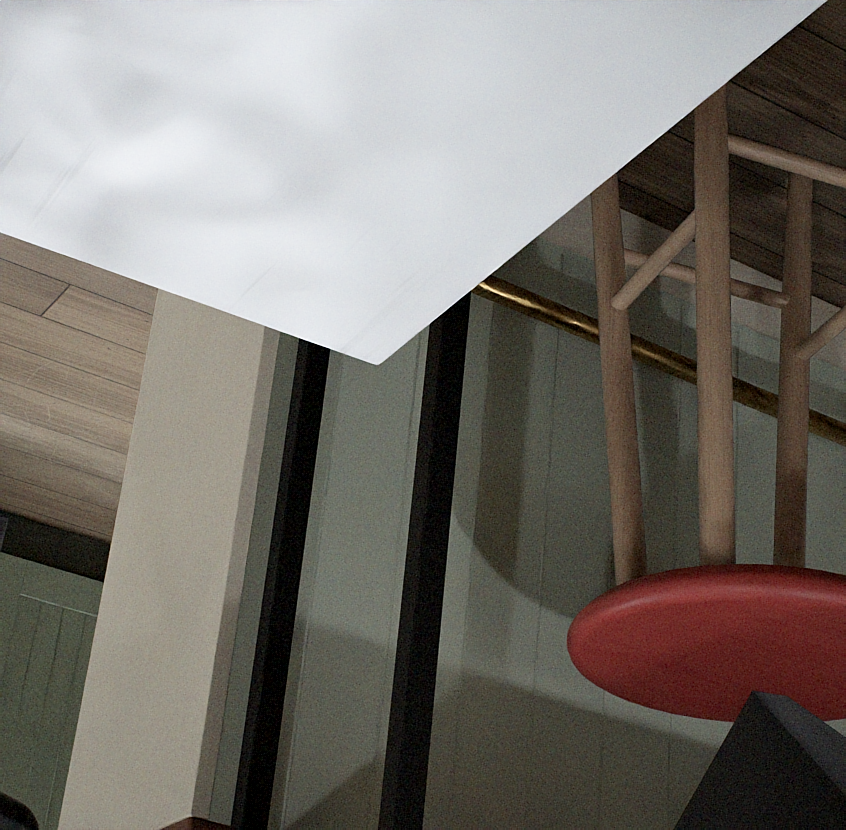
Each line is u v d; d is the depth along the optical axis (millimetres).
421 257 514
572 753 1807
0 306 2476
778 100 1927
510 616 1827
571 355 2000
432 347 1511
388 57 436
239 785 1563
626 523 1680
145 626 1807
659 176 2068
